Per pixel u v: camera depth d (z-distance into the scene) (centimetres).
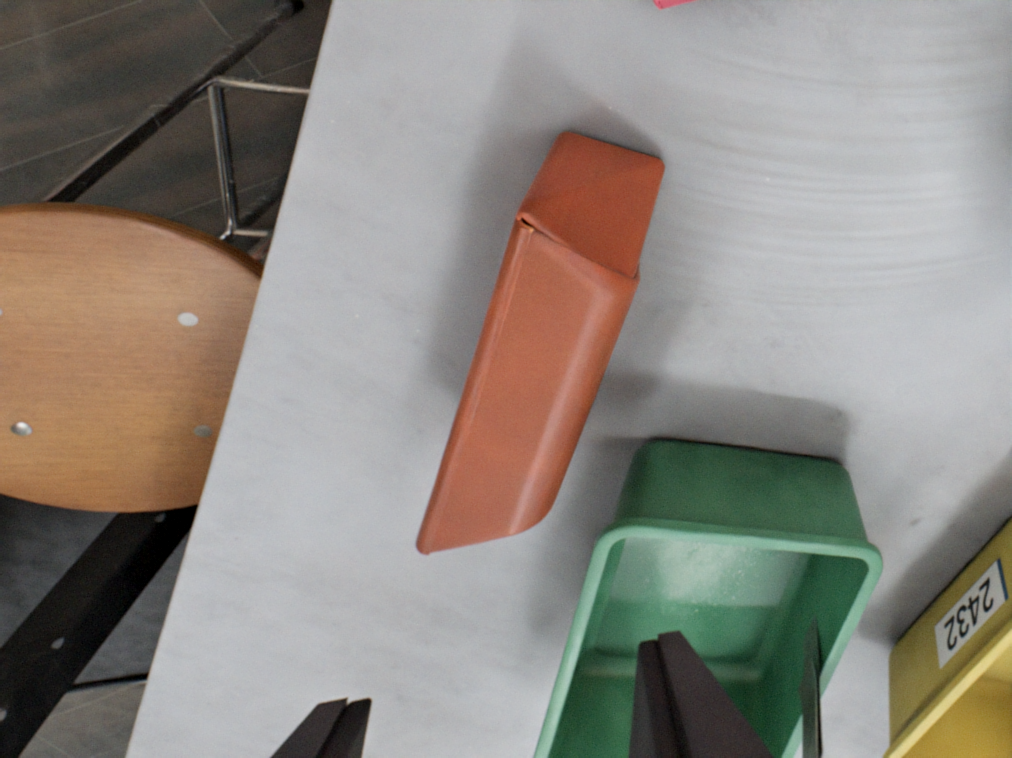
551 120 27.5
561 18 26.0
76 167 68.5
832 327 33.1
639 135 28.2
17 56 101.3
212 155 109.9
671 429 34.4
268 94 107.2
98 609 82.4
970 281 32.9
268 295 29.1
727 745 5.9
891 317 33.2
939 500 38.6
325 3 103.0
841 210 30.6
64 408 63.4
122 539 87.7
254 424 31.4
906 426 36.1
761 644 41.0
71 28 100.6
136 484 67.3
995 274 32.9
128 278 59.2
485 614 37.9
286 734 39.5
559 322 23.9
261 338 29.8
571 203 24.0
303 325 29.8
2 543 109.0
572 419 26.0
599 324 24.3
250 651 36.8
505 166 28.0
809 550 31.0
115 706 153.4
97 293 59.5
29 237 56.8
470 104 26.9
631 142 28.2
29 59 101.6
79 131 106.3
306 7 102.9
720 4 26.5
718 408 34.2
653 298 31.3
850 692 44.5
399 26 25.4
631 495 31.1
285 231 28.0
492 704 40.8
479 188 28.3
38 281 58.4
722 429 34.8
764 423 34.9
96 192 110.1
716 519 31.0
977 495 38.8
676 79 27.4
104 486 66.9
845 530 32.4
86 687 121.7
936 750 40.7
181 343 62.2
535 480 26.6
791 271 31.5
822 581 36.5
